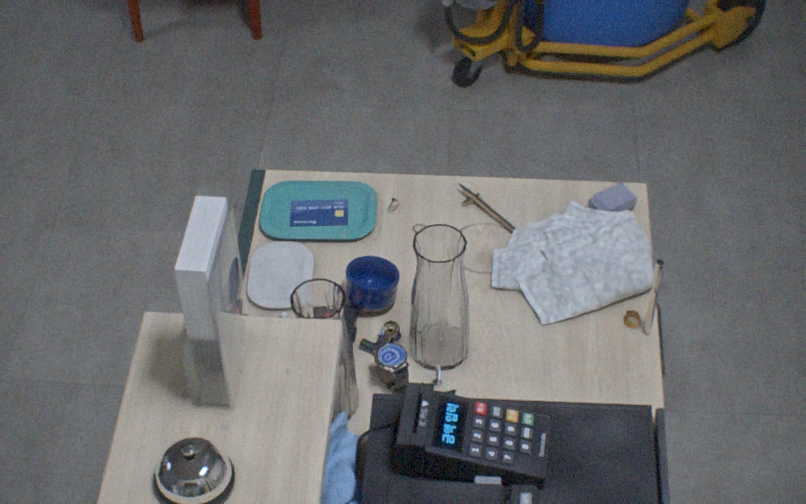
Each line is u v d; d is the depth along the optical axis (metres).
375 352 1.732
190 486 1.329
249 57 3.465
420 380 1.764
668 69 3.394
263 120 3.291
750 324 2.806
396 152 3.198
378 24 3.547
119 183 3.151
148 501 1.360
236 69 3.432
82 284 2.932
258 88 3.377
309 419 1.428
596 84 3.357
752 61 3.413
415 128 3.256
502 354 1.791
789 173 3.121
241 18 3.584
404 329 1.825
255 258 1.906
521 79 3.376
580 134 3.228
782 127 3.234
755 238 2.977
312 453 1.397
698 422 2.636
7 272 2.963
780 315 2.820
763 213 3.031
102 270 2.959
